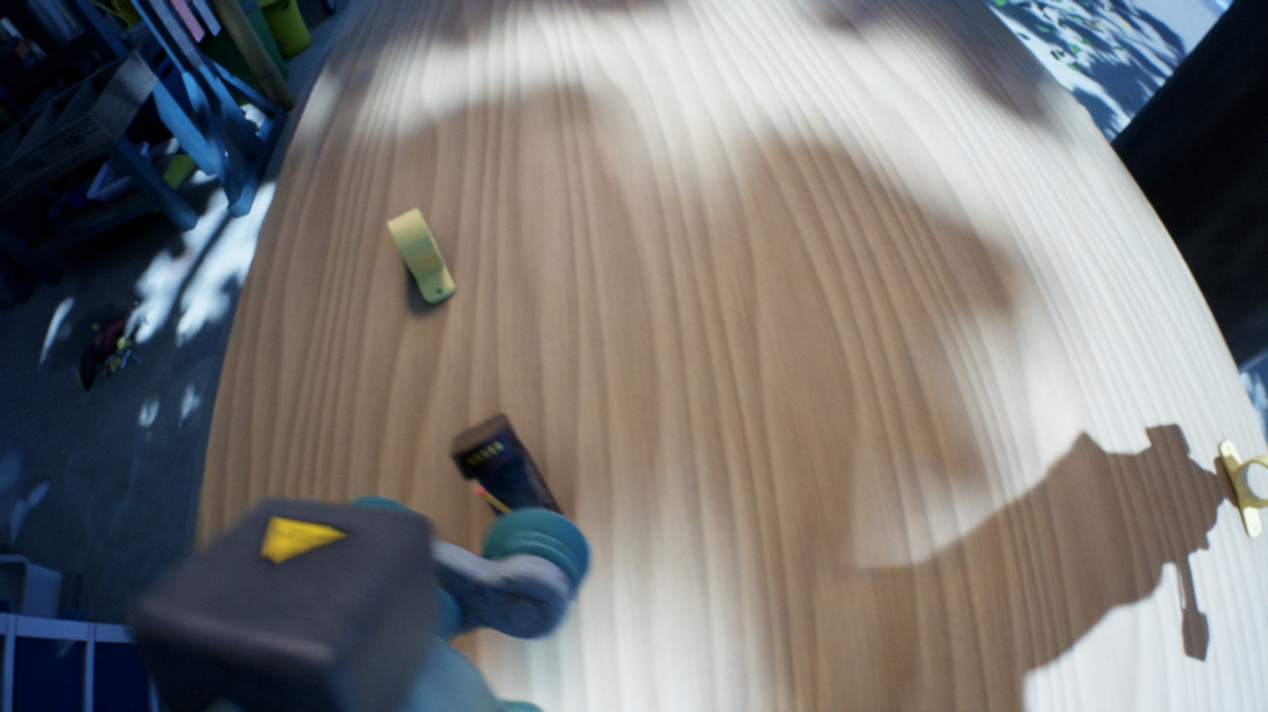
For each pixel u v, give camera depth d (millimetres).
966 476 244
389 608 59
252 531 66
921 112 342
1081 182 314
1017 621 216
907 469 248
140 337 1335
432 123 361
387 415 277
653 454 260
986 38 390
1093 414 249
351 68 409
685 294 290
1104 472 237
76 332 1389
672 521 248
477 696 83
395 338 293
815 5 405
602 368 277
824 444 256
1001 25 403
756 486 251
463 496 259
